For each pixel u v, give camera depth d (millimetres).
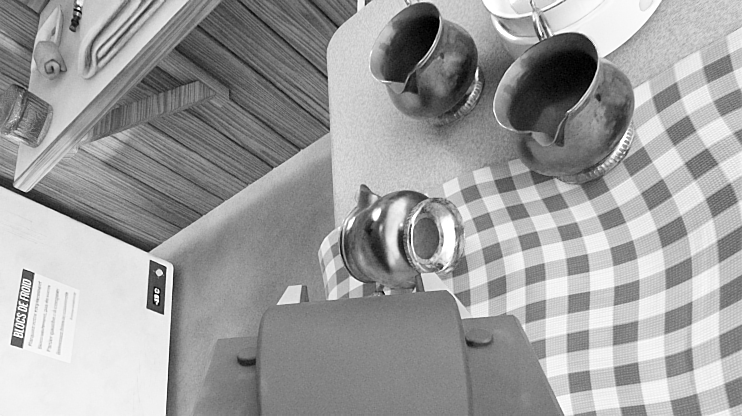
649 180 437
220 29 1636
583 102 397
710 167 412
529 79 452
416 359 106
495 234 514
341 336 111
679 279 408
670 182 427
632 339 420
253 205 2280
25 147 1396
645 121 449
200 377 2257
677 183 424
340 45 718
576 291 455
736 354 377
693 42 439
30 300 2014
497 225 514
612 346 428
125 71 1105
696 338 393
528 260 487
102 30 1121
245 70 1760
